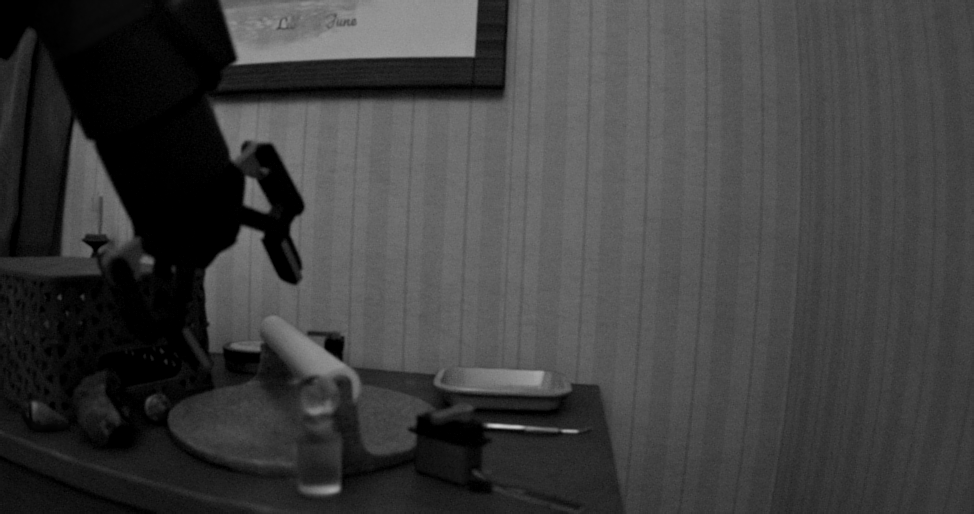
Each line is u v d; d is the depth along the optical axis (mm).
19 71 622
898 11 417
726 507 694
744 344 688
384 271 734
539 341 715
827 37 579
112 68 275
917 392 390
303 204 436
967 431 314
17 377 429
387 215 731
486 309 721
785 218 679
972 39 312
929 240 389
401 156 728
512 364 719
